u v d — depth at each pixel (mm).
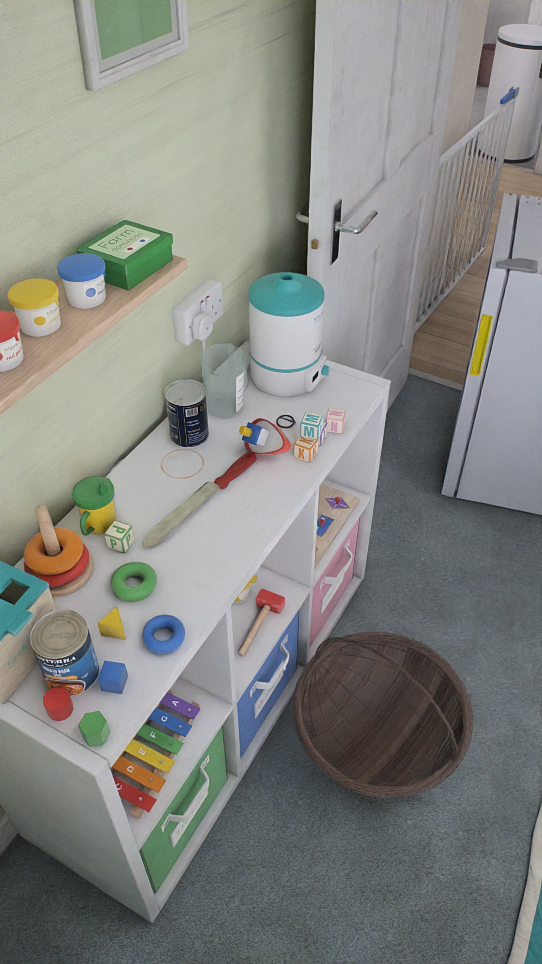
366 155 1844
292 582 1832
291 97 1733
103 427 1536
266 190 1784
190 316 1617
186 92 1390
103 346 1442
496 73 4346
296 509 1511
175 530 1461
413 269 2569
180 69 1351
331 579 1979
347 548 2046
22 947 1598
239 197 1688
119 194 1328
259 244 1847
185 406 1548
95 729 1127
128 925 1633
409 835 1777
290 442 1553
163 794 1462
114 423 1566
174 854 1666
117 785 1443
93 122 1209
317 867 1725
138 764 1504
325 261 1791
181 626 1275
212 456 1610
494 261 1992
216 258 1693
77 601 1340
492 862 1733
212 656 1504
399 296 2548
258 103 1619
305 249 2091
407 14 1744
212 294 1666
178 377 1729
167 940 1613
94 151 1234
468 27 2641
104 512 1414
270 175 1775
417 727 1928
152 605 1336
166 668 1246
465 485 2499
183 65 1354
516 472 2401
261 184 1753
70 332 1152
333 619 2178
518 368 2147
